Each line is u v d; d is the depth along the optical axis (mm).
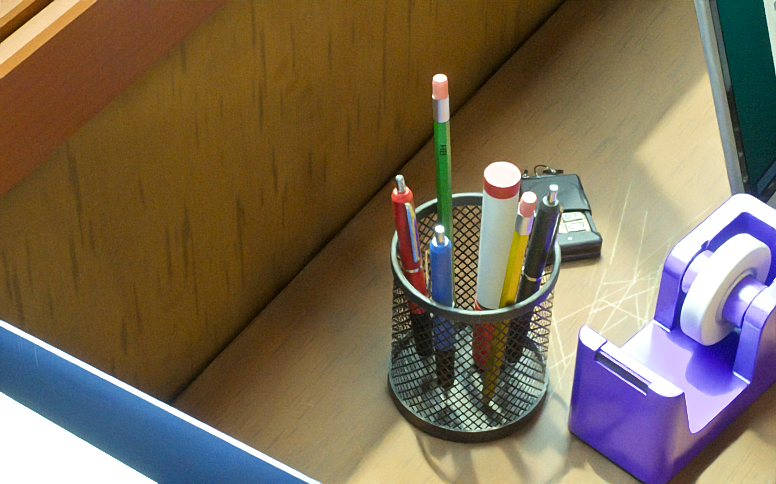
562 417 1051
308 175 1090
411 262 999
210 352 1080
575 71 1236
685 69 1239
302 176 1084
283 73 1017
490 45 1223
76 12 819
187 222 999
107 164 913
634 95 1222
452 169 1177
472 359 1074
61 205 895
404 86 1145
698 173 1176
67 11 817
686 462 1025
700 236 1040
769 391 1064
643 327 1094
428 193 1163
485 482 1022
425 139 1201
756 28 1076
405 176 1173
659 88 1226
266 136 1030
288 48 1011
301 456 1032
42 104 824
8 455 697
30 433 704
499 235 993
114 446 732
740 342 1027
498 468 1028
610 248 1134
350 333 1090
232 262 1057
